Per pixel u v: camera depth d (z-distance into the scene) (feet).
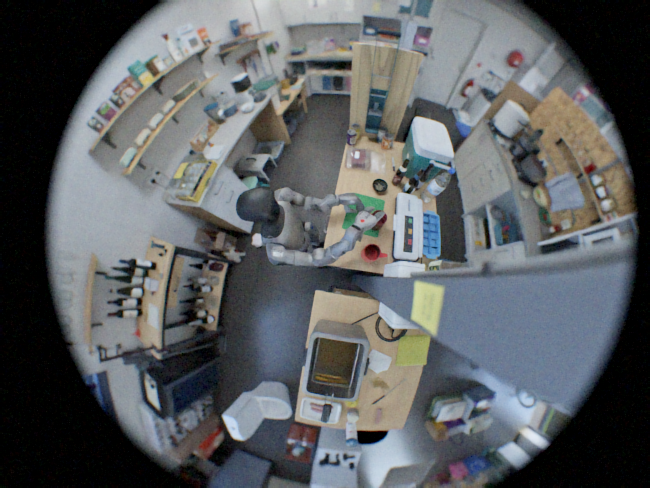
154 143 2.119
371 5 2.917
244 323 4.682
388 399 1.760
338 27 4.750
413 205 2.478
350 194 2.278
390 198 2.802
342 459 2.034
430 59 5.605
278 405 3.300
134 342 1.646
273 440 3.015
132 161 1.519
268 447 2.820
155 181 2.401
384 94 2.183
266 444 2.882
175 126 2.542
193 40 1.294
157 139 2.162
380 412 1.626
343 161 3.057
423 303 0.760
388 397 1.774
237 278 5.167
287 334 4.632
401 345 2.050
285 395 3.412
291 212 2.053
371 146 3.198
